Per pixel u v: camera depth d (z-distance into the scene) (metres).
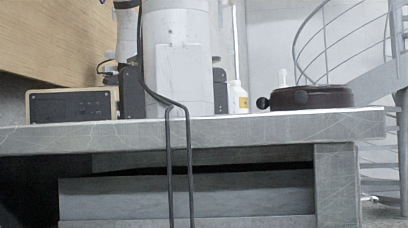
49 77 1.158
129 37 1.340
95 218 0.855
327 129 0.712
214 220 0.825
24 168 0.994
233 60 6.183
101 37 1.506
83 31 1.371
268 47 8.404
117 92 1.626
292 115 0.719
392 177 8.053
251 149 1.292
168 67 0.757
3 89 1.120
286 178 0.818
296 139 0.716
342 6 8.279
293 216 0.809
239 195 0.826
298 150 1.277
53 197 1.110
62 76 1.227
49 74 1.158
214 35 4.621
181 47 0.760
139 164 1.327
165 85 0.755
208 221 0.826
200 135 0.734
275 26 8.405
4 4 0.975
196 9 0.773
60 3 1.233
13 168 0.953
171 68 0.757
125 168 1.332
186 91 0.757
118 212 0.851
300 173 0.816
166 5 0.764
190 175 0.692
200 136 0.734
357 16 8.241
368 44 8.198
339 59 8.247
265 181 0.822
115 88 1.609
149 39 0.776
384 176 8.070
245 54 8.103
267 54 8.401
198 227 0.827
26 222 0.987
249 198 0.824
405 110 6.181
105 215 0.853
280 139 0.719
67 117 0.990
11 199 0.938
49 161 1.102
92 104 0.994
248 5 8.478
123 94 0.936
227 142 0.729
